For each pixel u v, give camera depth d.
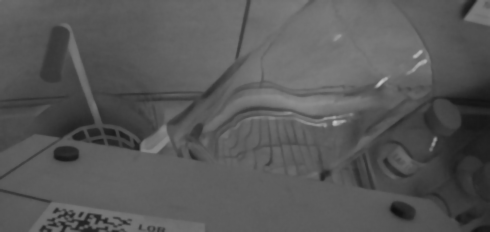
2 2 0.276
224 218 0.059
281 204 0.066
